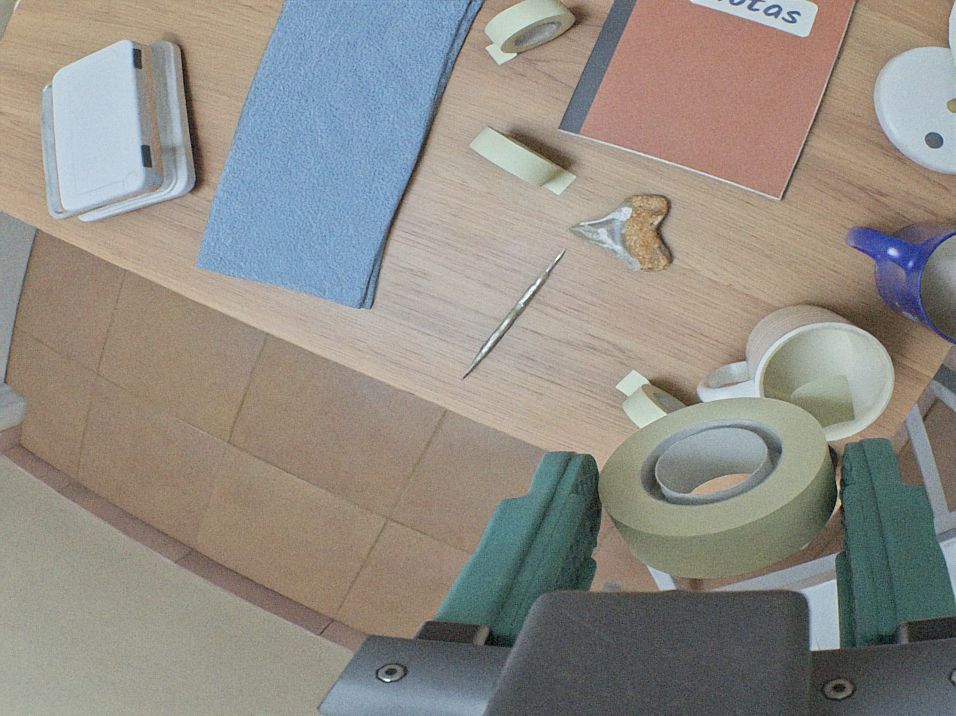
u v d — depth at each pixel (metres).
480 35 0.467
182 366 1.559
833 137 0.427
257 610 1.589
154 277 0.583
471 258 0.512
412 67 0.474
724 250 0.467
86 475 1.742
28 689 1.047
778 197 0.438
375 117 0.491
